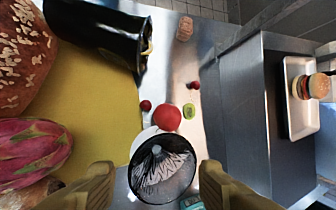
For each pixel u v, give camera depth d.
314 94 0.362
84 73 0.197
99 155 0.205
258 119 0.219
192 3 1.294
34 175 0.112
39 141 0.115
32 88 0.154
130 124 0.224
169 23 0.252
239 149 0.270
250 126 0.236
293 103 0.424
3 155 0.093
